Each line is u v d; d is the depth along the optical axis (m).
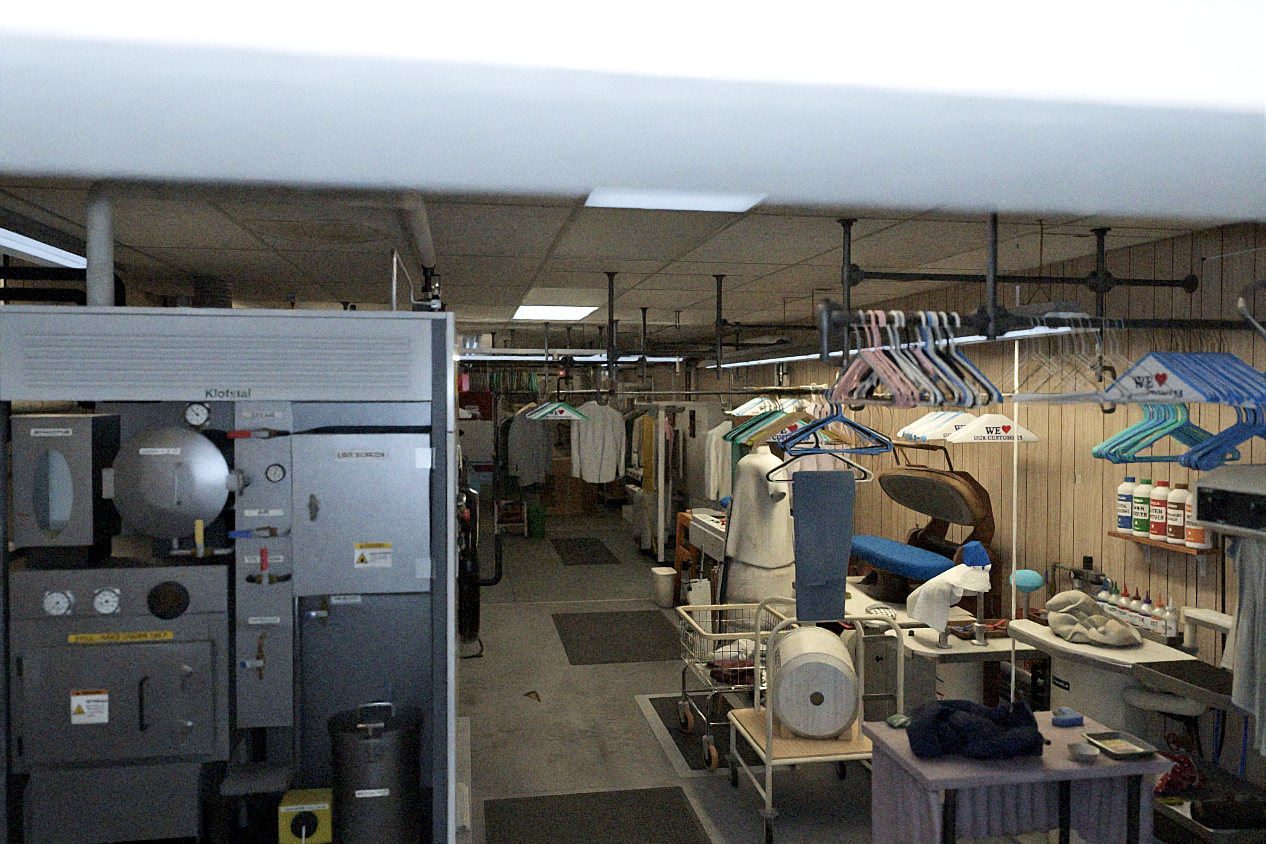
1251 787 3.250
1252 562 2.687
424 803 3.236
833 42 0.513
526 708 5.514
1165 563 3.872
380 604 3.325
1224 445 2.916
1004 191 0.797
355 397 2.618
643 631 7.289
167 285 5.615
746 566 5.831
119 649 2.517
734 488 5.959
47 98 0.551
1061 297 4.542
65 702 2.497
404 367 2.639
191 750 2.555
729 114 0.580
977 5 0.527
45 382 2.473
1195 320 2.603
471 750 4.862
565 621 7.605
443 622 2.674
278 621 2.639
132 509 2.522
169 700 2.542
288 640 2.646
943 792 2.630
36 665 2.483
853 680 4.028
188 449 2.539
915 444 4.870
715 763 4.536
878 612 4.512
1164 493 3.764
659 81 0.519
